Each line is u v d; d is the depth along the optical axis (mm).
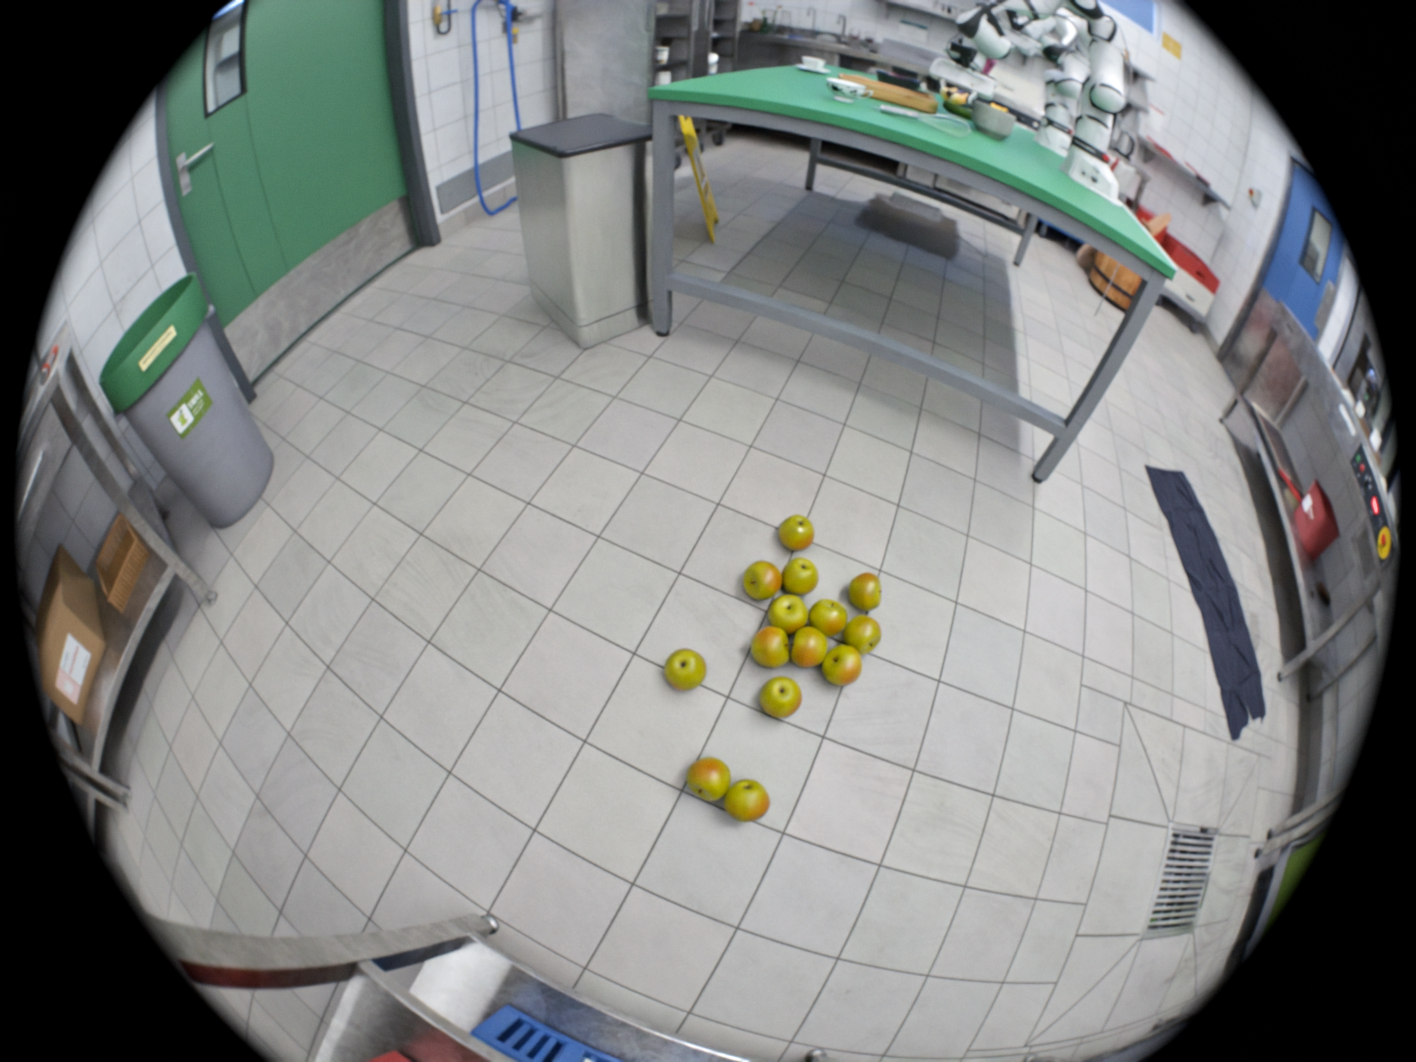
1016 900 694
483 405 1381
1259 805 639
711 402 1416
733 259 1915
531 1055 404
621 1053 436
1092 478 1361
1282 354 1413
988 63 965
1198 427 1653
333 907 601
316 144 1184
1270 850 450
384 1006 238
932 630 1056
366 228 1682
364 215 1633
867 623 978
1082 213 739
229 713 787
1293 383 1283
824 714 947
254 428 1114
